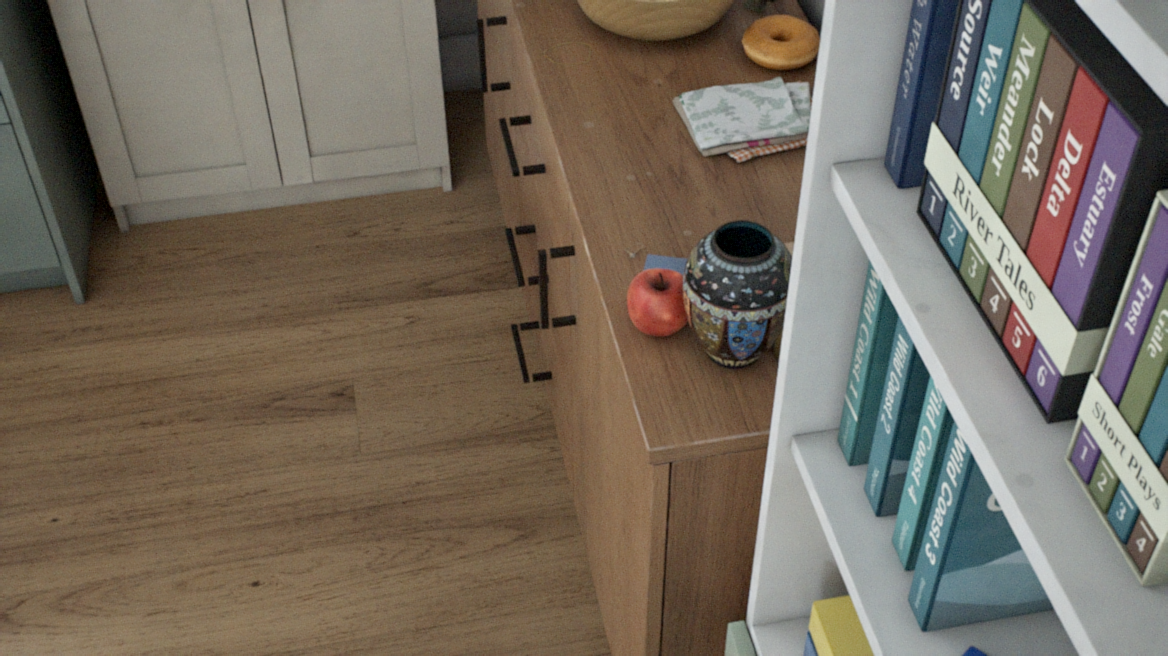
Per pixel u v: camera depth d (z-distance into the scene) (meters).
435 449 2.428
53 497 2.358
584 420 1.857
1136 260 0.709
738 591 1.554
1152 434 0.721
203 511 2.333
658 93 1.805
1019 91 0.813
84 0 2.489
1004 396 0.857
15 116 2.403
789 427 1.230
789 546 1.353
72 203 2.719
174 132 2.717
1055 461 0.818
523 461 2.407
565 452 2.138
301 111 2.731
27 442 2.449
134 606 2.195
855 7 0.941
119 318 2.680
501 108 2.382
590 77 1.834
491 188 2.965
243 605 2.194
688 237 1.593
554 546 2.273
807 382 1.193
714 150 1.700
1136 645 0.726
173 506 2.341
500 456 2.415
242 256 2.810
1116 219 0.729
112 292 2.734
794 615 1.439
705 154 1.700
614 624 1.842
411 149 2.842
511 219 2.481
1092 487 0.791
